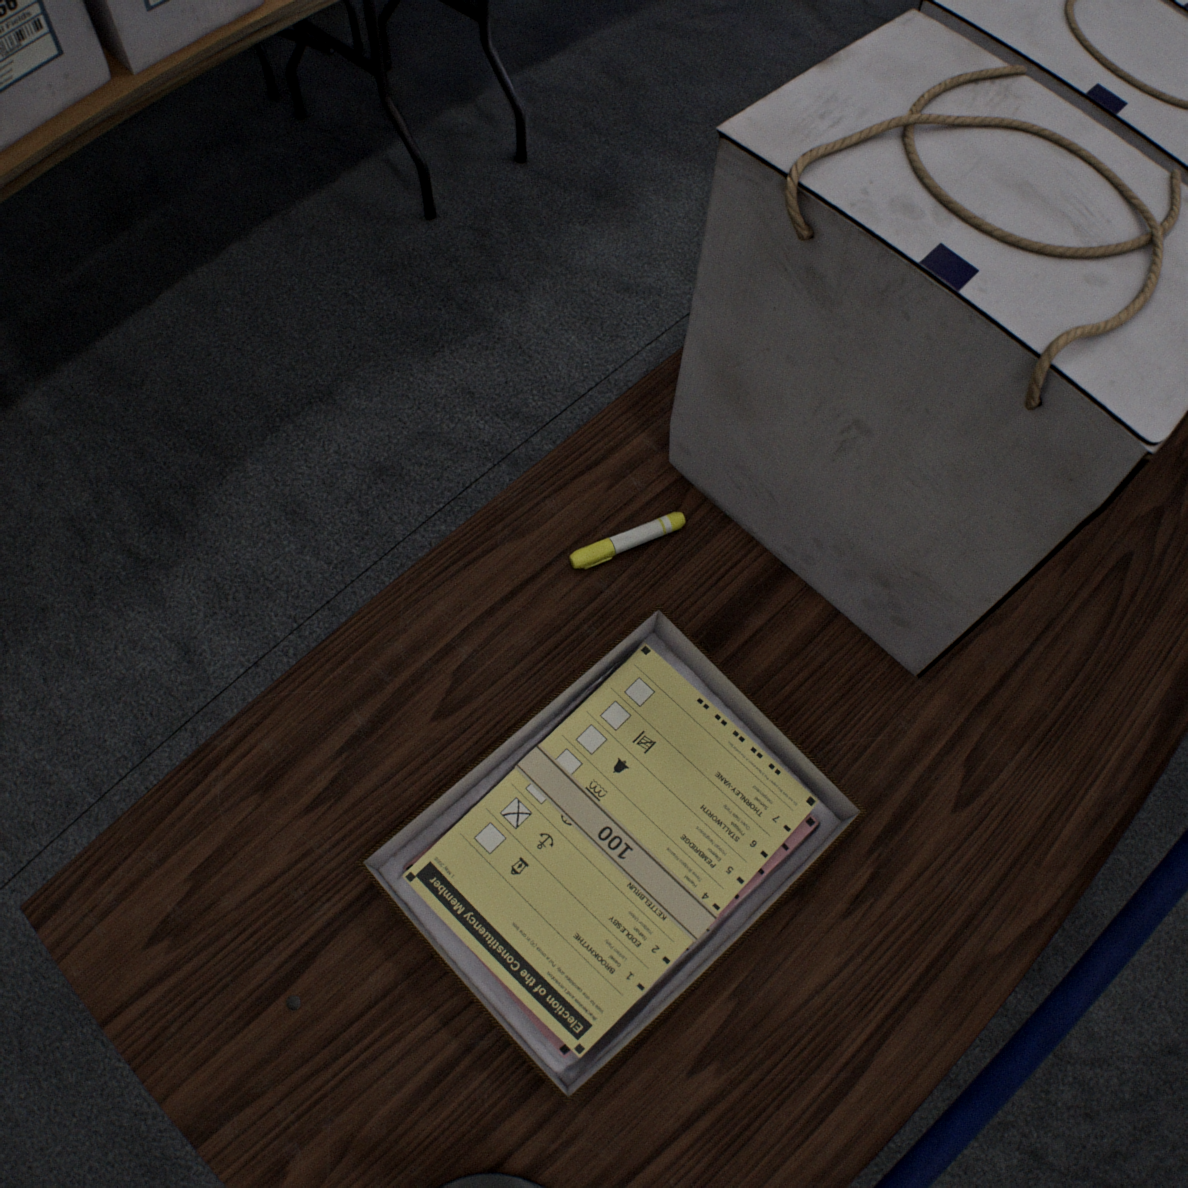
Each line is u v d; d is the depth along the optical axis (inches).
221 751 31.52
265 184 81.58
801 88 22.93
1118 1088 51.52
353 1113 26.68
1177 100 24.03
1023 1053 25.97
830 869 30.63
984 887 30.41
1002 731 32.83
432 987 28.57
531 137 84.87
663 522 35.17
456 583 34.56
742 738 31.35
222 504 67.26
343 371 72.57
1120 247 20.77
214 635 62.95
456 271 77.26
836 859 30.77
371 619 33.84
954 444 23.69
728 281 26.13
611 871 29.36
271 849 30.19
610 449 37.20
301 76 88.78
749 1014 28.54
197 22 47.91
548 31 92.69
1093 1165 49.31
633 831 29.92
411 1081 27.24
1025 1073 25.76
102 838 29.93
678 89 88.89
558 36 92.32
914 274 20.65
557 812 30.10
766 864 30.05
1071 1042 53.00
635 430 37.62
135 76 47.35
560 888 29.07
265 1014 27.85
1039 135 22.75
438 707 32.56
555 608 34.29
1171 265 21.03
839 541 31.29
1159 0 28.01
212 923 29.00
